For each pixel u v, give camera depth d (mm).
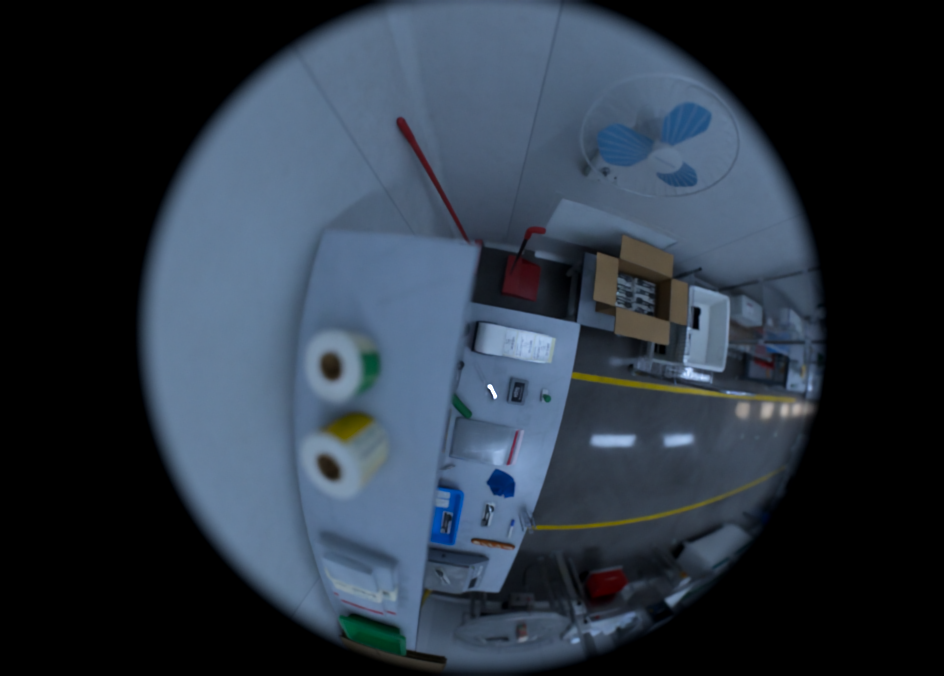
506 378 993
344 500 339
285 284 322
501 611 1000
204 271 157
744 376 1730
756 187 382
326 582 327
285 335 343
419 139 673
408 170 684
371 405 345
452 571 845
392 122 473
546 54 323
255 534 202
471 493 975
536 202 1105
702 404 1724
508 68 394
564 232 1366
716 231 758
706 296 1101
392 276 351
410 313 349
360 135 380
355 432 281
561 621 897
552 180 895
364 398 345
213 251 164
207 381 176
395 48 299
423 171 813
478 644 883
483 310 1001
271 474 291
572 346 997
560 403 989
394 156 562
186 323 139
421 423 344
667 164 353
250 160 168
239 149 141
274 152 201
